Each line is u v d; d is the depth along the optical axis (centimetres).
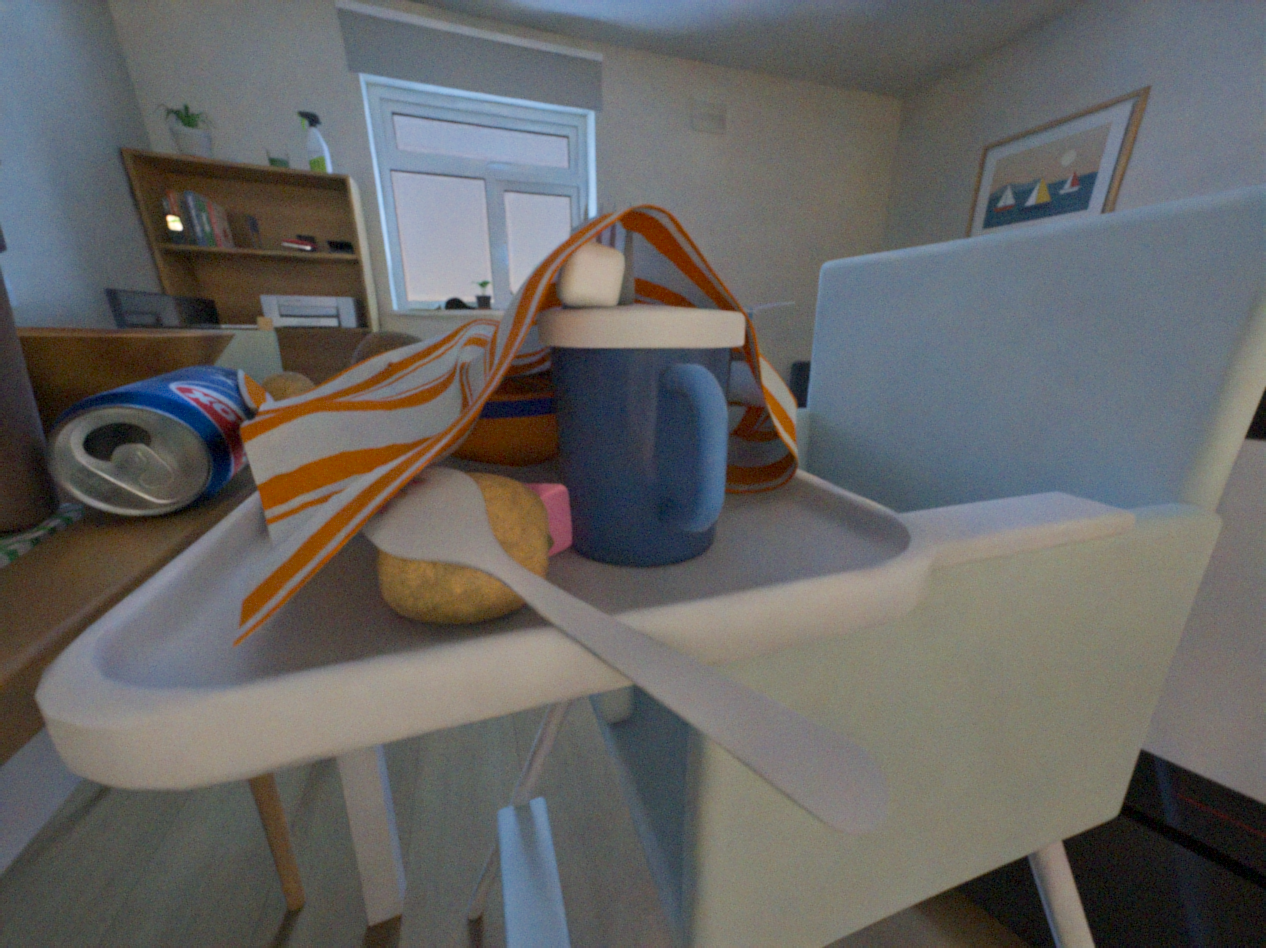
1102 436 31.1
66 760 10.3
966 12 263.7
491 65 269.9
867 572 15.2
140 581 20.3
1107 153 252.9
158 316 189.2
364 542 20.3
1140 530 25.2
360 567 18.2
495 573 12.7
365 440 23.7
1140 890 59.0
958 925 75.1
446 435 13.8
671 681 11.1
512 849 59.0
